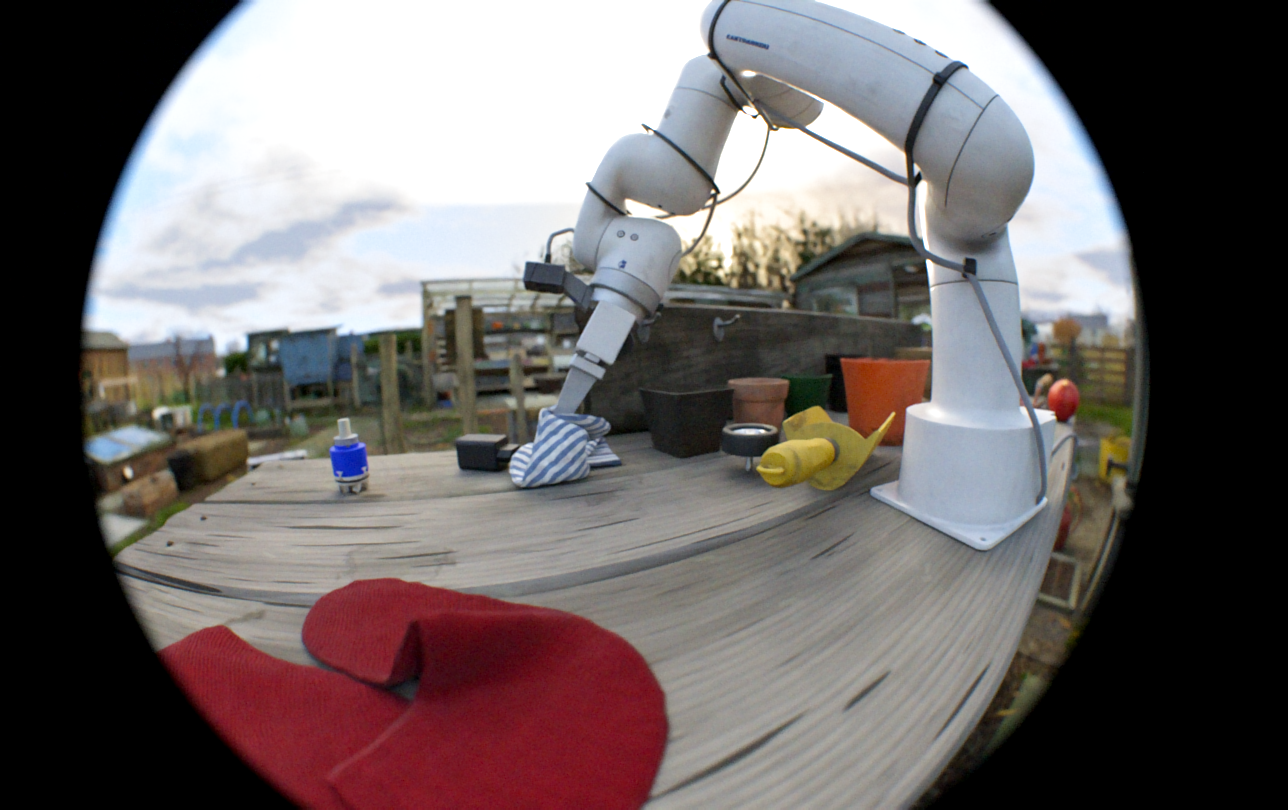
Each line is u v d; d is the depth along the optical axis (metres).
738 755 0.074
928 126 0.115
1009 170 0.092
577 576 0.200
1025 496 0.144
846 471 0.277
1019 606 0.085
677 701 0.103
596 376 0.363
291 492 0.287
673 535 0.242
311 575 0.163
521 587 0.187
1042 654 0.369
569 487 0.347
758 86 0.230
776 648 0.124
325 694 0.078
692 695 0.106
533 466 0.340
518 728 0.087
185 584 0.102
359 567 0.185
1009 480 0.146
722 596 0.169
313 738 0.055
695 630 0.145
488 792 0.056
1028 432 0.140
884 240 3.858
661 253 0.370
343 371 6.077
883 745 0.058
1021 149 0.082
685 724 0.091
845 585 0.156
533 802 0.056
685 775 0.069
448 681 0.098
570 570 0.202
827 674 0.101
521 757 0.074
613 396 0.554
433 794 0.051
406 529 0.244
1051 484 0.172
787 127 0.289
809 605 0.148
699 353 0.601
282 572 0.156
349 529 0.231
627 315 0.361
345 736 0.063
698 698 0.104
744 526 0.246
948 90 0.096
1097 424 1.868
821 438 0.289
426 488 0.337
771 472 0.206
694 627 0.147
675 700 0.104
